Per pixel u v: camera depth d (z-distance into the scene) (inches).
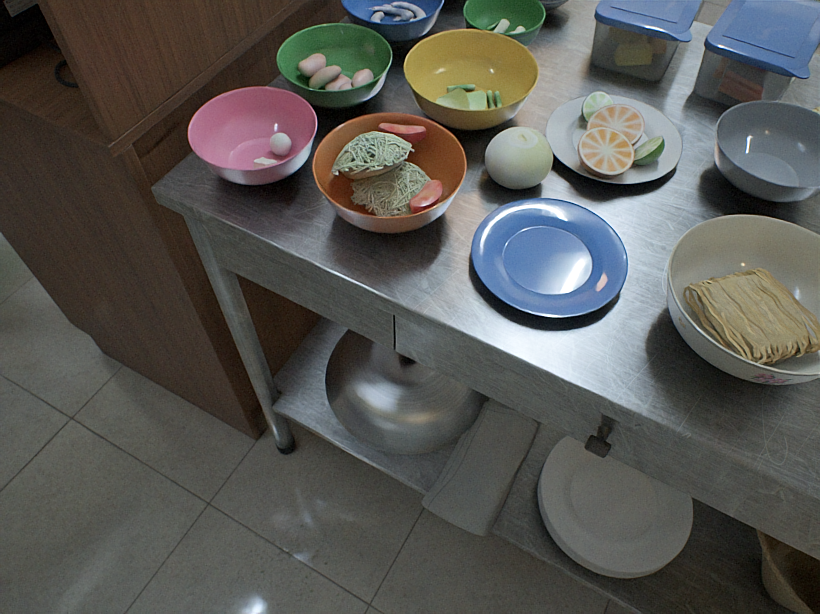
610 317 26.56
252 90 31.53
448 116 30.82
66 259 46.49
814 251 25.36
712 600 40.92
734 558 42.39
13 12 31.95
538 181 29.77
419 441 45.87
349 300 30.23
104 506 53.70
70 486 54.68
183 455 56.28
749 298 24.91
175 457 56.17
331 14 40.97
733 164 28.58
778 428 23.73
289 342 55.21
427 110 31.42
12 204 43.64
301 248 28.65
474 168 31.69
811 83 35.63
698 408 24.18
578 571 41.85
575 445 44.81
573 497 43.16
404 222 26.56
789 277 26.24
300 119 31.64
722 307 24.63
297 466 55.72
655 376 24.96
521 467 45.87
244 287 45.16
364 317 30.70
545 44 37.77
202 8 31.09
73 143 32.16
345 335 50.07
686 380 24.87
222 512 53.42
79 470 55.49
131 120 30.06
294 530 52.58
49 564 51.07
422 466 45.88
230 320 39.57
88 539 52.17
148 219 34.24
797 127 31.13
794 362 24.60
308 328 57.46
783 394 24.54
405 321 28.99
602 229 28.58
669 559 40.35
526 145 29.15
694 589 41.28
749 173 28.12
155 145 32.33
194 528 52.66
